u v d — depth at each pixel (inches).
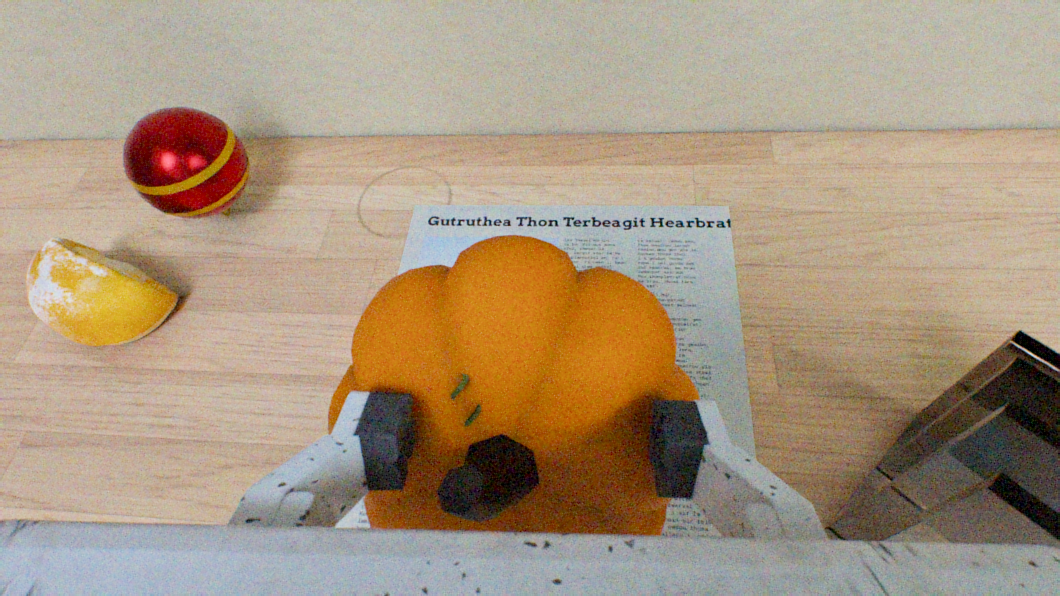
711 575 3.72
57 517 12.42
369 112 17.27
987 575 3.77
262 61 16.07
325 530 3.97
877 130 16.31
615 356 5.85
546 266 6.20
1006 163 15.10
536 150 16.87
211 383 13.79
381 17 14.66
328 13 14.69
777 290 13.74
